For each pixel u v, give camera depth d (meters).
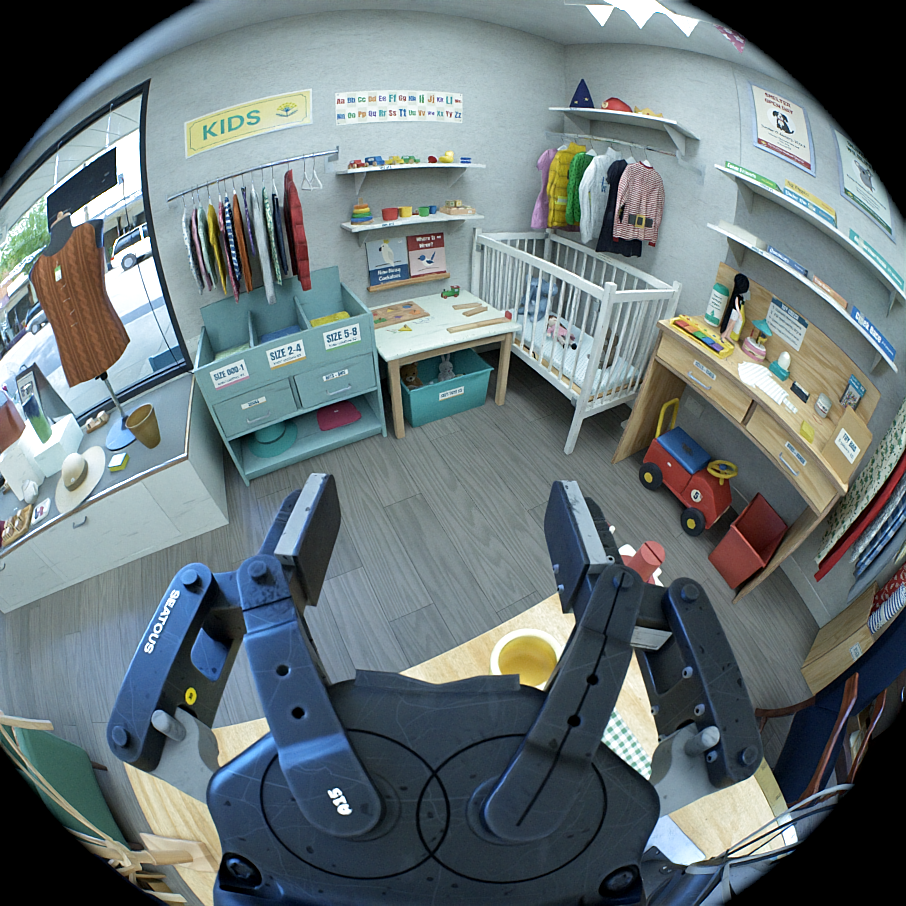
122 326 1.063
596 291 1.261
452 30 0.791
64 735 0.524
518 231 1.955
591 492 1.662
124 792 0.498
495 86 1.168
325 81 0.889
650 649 0.079
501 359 1.885
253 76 0.694
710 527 1.491
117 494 1.105
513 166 1.613
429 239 1.769
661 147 1.052
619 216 1.310
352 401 1.997
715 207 1.016
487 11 0.608
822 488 0.717
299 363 1.416
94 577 1.227
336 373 1.534
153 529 1.311
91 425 1.325
